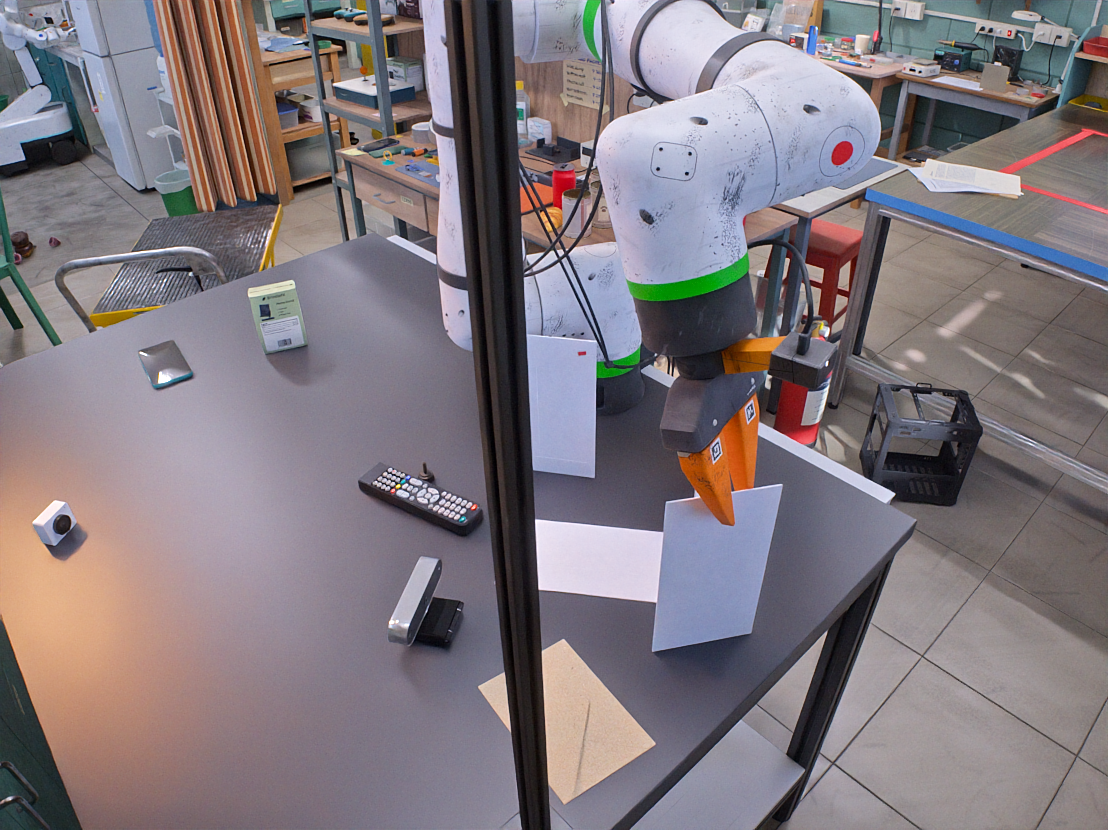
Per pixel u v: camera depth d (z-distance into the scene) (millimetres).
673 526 748
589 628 890
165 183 3909
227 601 925
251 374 1346
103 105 4471
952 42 3784
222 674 838
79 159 5373
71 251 3950
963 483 2328
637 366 1211
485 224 323
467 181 321
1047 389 2738
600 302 1118
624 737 773
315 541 1010
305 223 4134
